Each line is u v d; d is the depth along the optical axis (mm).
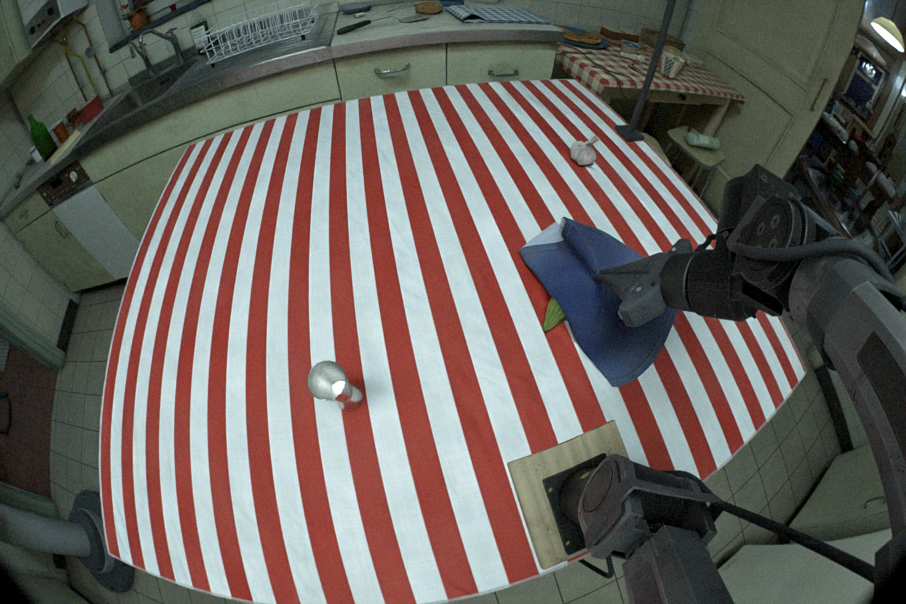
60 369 822
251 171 622
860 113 1815
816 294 79
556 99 811
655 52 532
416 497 274
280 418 322
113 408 274
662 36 497
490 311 423
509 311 422
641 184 592
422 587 203
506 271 463
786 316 1118
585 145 602
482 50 923
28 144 682
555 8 1333
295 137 698
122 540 138
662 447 288
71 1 410
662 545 93
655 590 66
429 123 715
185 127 802
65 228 792
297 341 389
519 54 958
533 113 753
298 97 884
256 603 155
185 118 780
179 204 564
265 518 237
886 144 1834
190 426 293
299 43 852
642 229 514
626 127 714
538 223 521
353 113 757
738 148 1330
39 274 796
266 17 968
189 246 489
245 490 255
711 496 124
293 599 172
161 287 428
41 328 736
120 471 214
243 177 610
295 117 763
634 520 119
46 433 532
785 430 745
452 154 638
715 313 193
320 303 427
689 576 62
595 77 986
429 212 536
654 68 558
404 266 468
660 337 384
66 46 539
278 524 235
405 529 249
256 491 257
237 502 243
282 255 479
